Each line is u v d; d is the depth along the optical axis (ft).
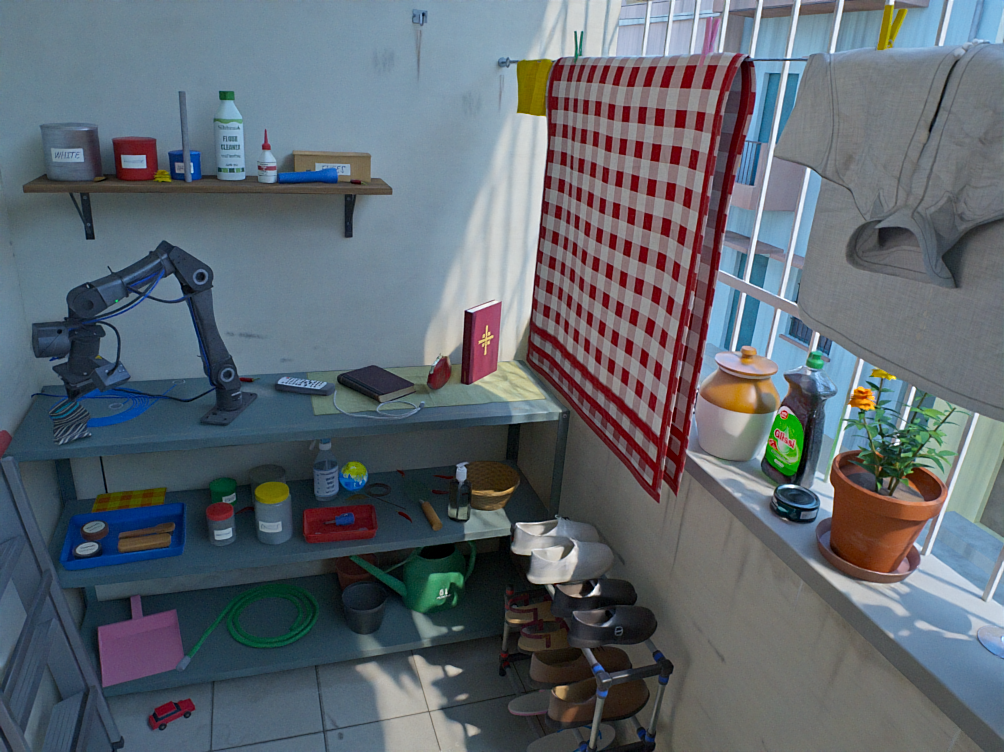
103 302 5.011
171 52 5.699
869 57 2.553
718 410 4.707
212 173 6.152
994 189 2.106
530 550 6.133
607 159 4.570
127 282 5.081
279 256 6.603
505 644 7.034
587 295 4.990
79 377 5.108
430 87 6.441
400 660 7.290
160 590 7.529
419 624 7.349
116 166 5.597
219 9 5.688
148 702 6.521
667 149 3.923
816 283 3.001
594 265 4.849
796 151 2.876
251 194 6.319
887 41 2.531
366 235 6.780
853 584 3.642
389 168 6.607
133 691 6.322
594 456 6.701
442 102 6.525
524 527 6.227
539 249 5.764
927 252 2.224
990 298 2.275
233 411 6.014
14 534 4.900
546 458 7.877
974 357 2.335
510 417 6.440
